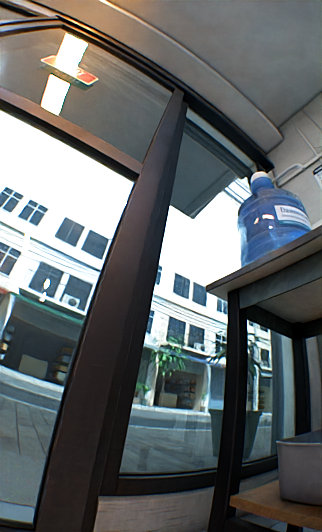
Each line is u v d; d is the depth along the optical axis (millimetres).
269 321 532
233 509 223
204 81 1733
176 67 1667
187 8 1386
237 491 244
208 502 365
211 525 210
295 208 515
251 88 1911
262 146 2141
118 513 275
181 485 385
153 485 359
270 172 1933
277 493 222
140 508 299
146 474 380
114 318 415
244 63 1722
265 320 523
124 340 484
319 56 1446
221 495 240
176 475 401
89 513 256
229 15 1375
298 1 1096
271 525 306
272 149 2134
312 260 344
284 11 1214
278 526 295
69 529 184
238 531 179
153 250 683
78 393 316
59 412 293
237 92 1821
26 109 516
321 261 327
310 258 349
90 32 1099
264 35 1452
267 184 678
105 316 407
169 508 322
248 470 489
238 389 347
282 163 1909
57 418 288
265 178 696
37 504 196
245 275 432
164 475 394
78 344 366
